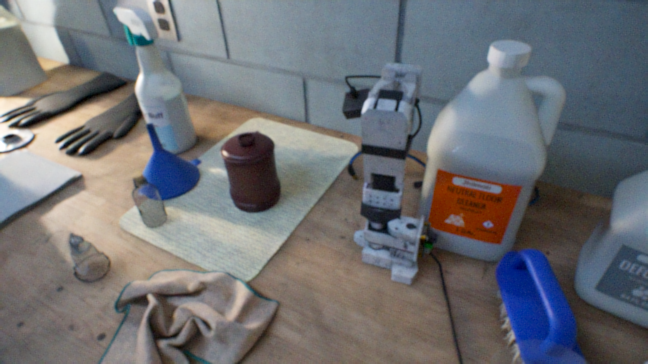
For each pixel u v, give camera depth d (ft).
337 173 2.471
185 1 2.888
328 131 2.884
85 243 1.794
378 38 2.342
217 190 2.382
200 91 3.378
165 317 1.692
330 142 2.750
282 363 1.549
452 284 1.808
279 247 2.016
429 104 2.430
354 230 2.096
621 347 1.551
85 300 1.811
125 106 3.185
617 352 1.536
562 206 2.183
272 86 2.955
